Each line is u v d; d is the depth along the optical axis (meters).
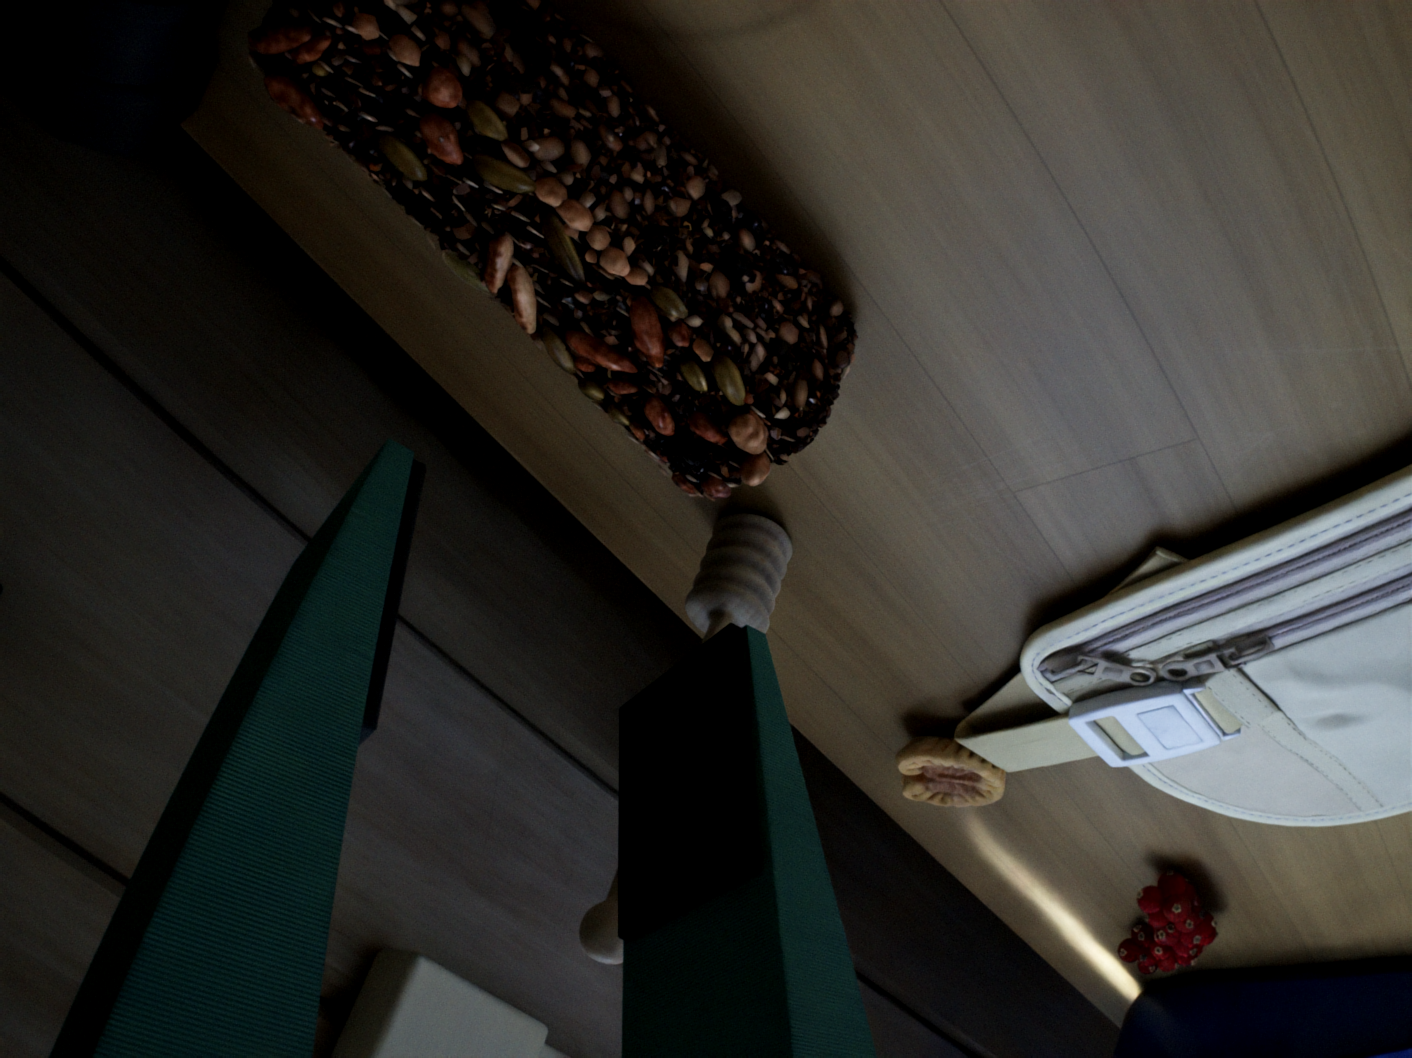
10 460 0.253
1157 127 0.159
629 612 0.412
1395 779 0.251
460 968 0.317
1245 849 0.309
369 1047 0.266
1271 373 0.185
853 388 0.221
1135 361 0.194
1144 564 0.226
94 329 0.280
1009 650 0.270
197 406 0.299
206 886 0.066
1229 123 0.154
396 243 0.229
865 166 0.182
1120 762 0.268
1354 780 0.258
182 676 0.277
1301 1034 0.336
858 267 0.198
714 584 0.245
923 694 0.297
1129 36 0.149
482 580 0.364
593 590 0.401
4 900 0.225
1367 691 0.223
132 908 0.073
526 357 0.244
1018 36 0.155
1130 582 0.231
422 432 0.360
